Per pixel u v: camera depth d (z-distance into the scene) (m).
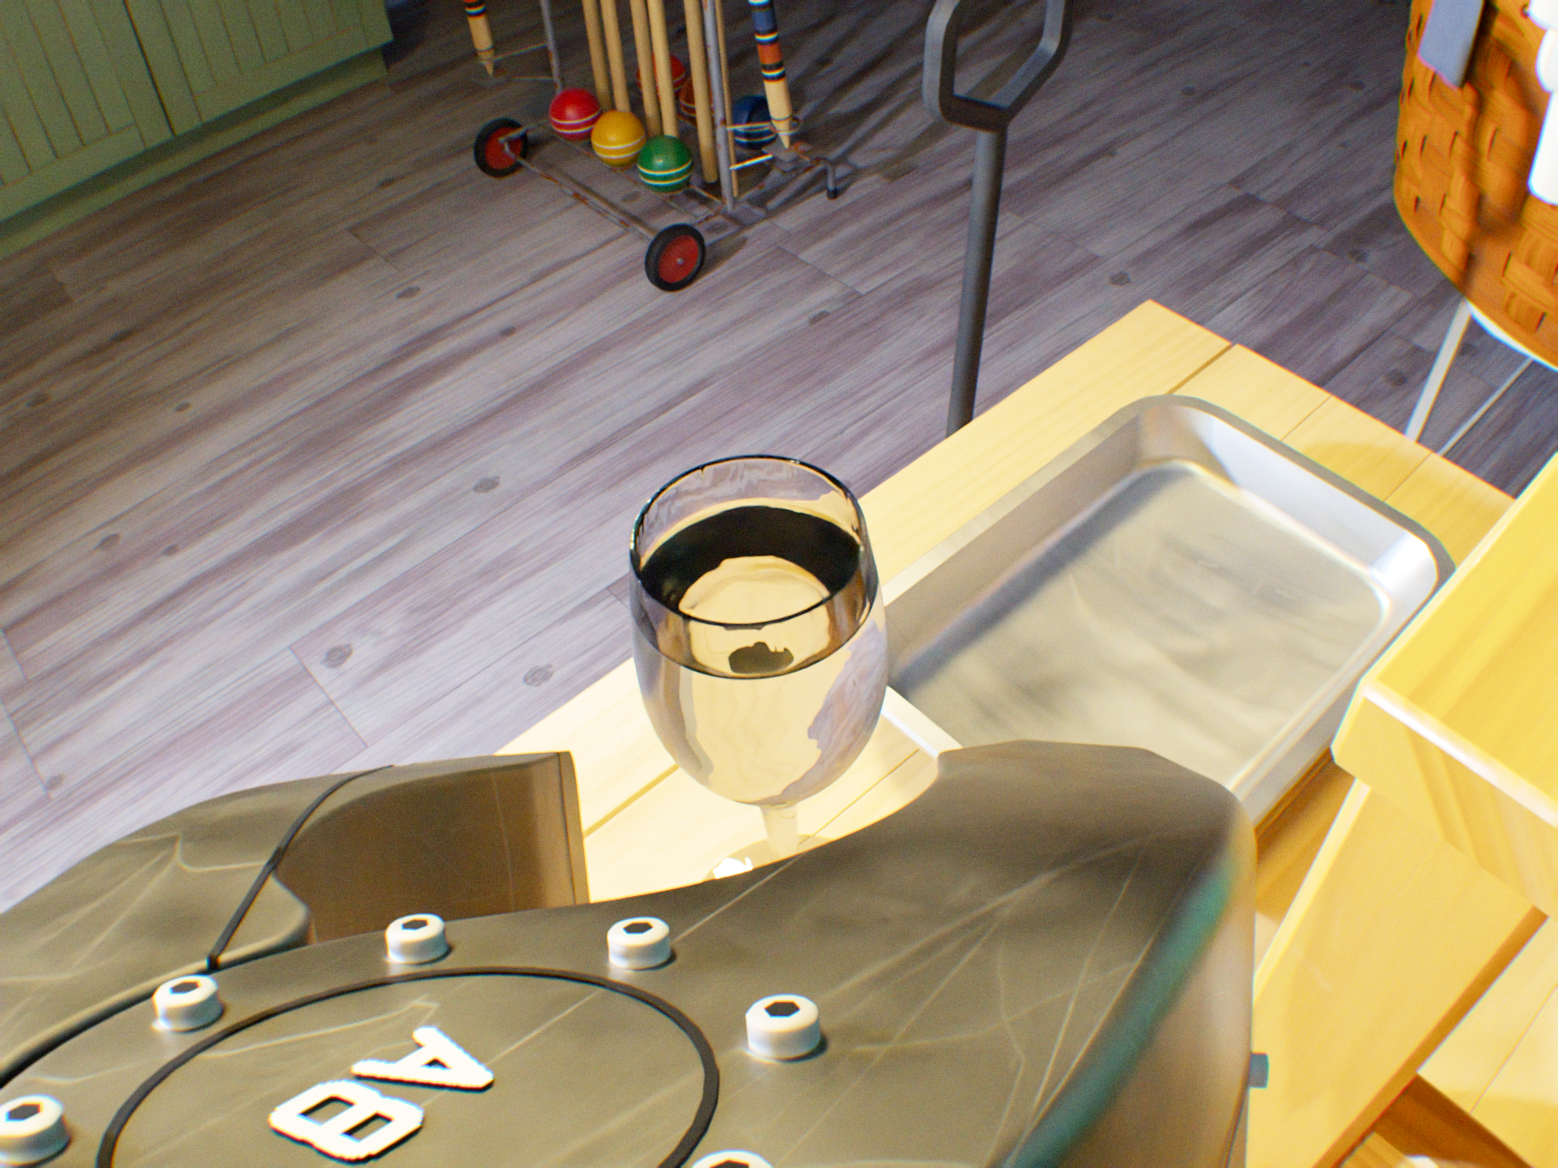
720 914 0.072
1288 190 1.934
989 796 0.092
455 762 0.135
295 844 0.089
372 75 2.383
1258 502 0.411
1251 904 0.080
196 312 1.889
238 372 1.774
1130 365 0.469
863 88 2.220
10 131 1.907
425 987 0.064
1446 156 0.977
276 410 1.707
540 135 2.177
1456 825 0.151
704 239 1.914
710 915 0.072
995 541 0.390
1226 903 0.071
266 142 2.256
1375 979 0.186
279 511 1.569
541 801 0.131
